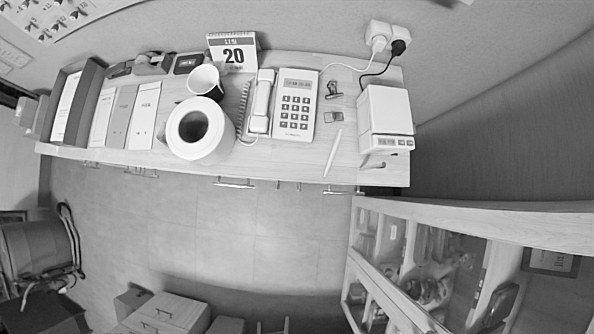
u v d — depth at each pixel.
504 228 0.235
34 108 0.523
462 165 0.713
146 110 0.536
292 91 0.505
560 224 0.108
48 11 0.180
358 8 0.372
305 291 1.264
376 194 1.360
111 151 0.522
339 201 1.353
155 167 0.517
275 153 0.524
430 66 0.525
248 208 1.343
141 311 0.862
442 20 0.330
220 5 0.385
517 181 0.405
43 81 0.526
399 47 0.406
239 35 0.435
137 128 0.528
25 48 0.255
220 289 1.258
